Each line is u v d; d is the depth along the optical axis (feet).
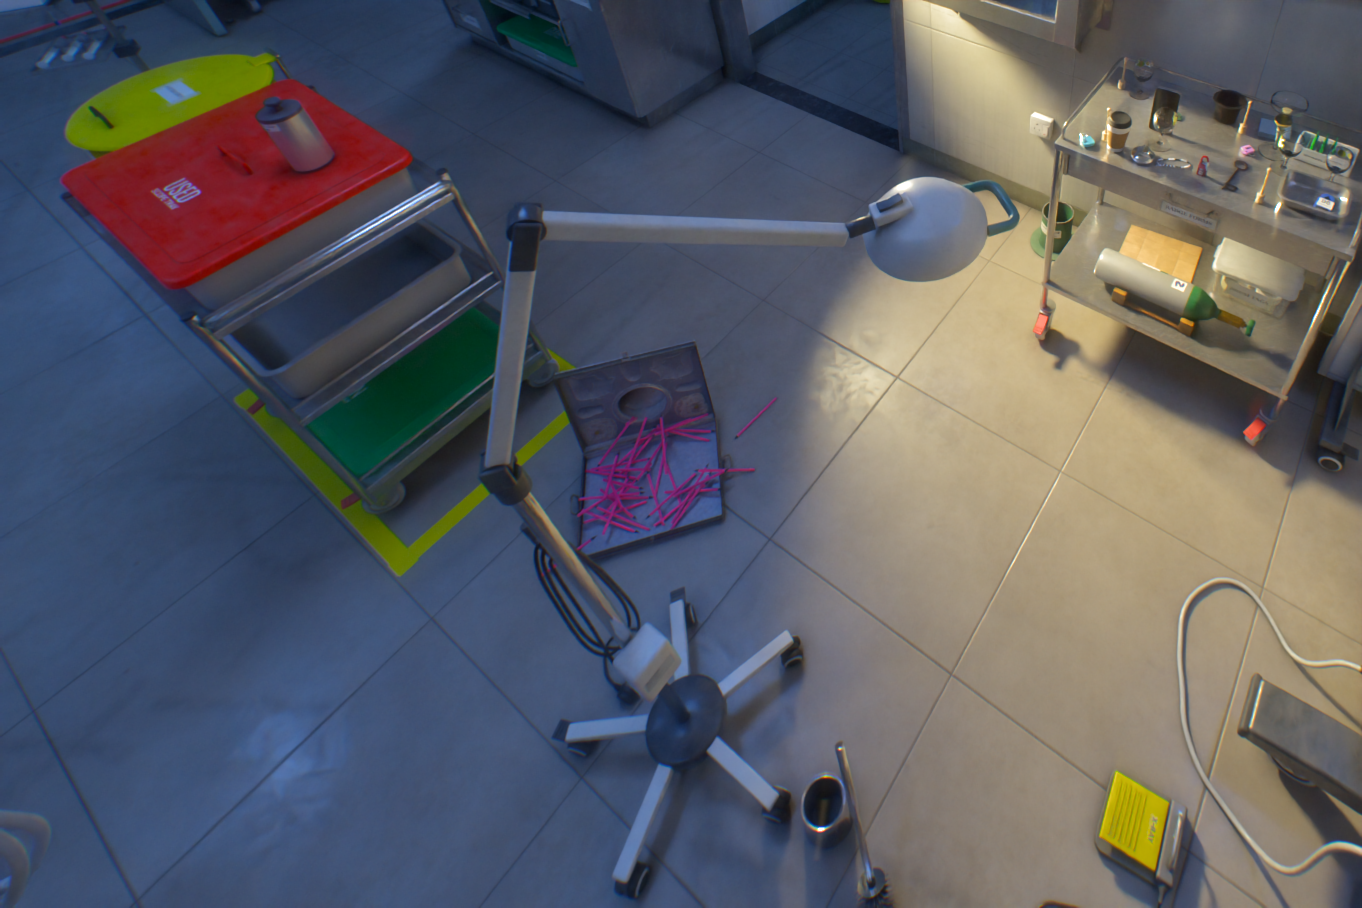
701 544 6.870
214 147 6.145
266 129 5.638
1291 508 7.168
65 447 7.533
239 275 5.414
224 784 5.540
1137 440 7.689
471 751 5.701
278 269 5.616
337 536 6.896
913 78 10.189
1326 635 6.348
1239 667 6.164
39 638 6.250
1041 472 7.420
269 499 7.151
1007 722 5.867
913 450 7.585
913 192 3.425
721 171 10.822
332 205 5.718
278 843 5.296
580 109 11.933
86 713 5.861
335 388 6.171
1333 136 7.118
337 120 6.443
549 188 10.515
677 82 11.620
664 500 7.057
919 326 8.759
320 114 6.497
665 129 11.559
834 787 5.423
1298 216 6.285
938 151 10.722
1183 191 6.511
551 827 5.373
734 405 7.955
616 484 7.262
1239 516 7.106
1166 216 9.094
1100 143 7.007
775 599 6.524
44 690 5.974
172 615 6.389
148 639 6.251
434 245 7.147
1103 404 8.001
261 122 5.597
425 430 6.928
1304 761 5.135
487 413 7.859
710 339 8.595
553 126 11.593
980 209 3.508
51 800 5.463
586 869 5.207
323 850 5.270
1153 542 6.917
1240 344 7.592
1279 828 5.402
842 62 13.040
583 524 6.962
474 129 11.519
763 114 11.874
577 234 2.739
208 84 7.423
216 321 5.046
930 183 3.498
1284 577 6.696
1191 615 6.456
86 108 7.146
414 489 7.237
